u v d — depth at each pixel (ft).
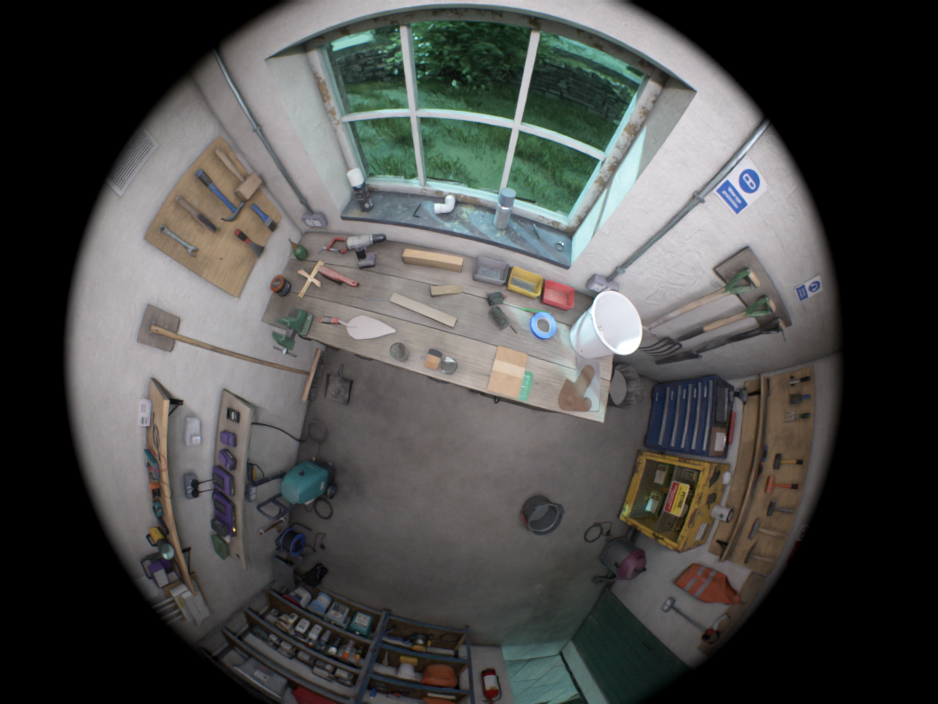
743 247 1.009
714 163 0.605
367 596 4.779
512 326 3.462
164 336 1.442
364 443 5.882
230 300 2.709
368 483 5.661
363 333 3.396
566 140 1.724
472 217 3.170
